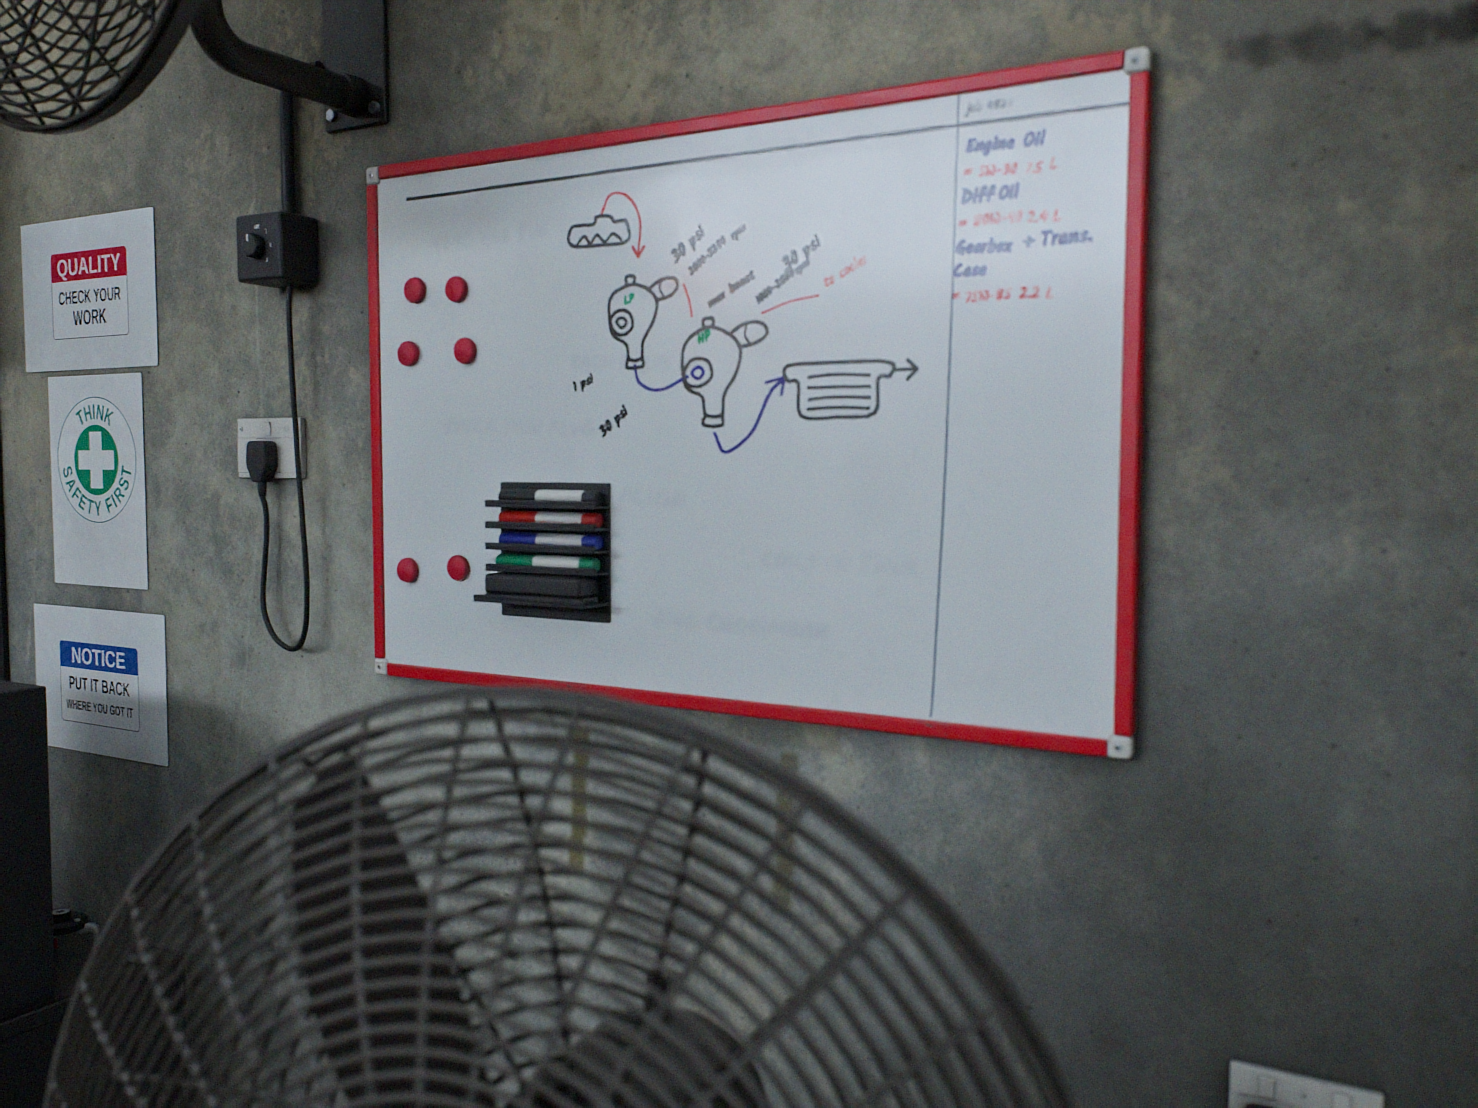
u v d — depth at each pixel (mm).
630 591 1388
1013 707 1182
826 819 682
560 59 1410
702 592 1342
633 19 1360
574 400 1410
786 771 700
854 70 1239
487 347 1466
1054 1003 1195
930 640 1219
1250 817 1099
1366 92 1025
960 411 1191
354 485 1603
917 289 1205
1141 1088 1159
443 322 1497
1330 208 1042
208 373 1725
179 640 1787
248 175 1664
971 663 1200
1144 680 1136
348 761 757
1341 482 1049
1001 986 661
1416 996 1045
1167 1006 1143
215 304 1710
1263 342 1072
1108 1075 1173
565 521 1399
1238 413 1085
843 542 1258
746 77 1298
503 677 1478
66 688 1918
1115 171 1110
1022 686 1177
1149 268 1114
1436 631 1022
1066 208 1132
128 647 1841
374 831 724
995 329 1170
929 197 1194
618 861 678
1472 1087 1029
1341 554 1052
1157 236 1109
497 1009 1536
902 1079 638
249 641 1716
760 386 1294
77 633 1898
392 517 1555
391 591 1563
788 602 1292
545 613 1442
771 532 1297
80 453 1869
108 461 1838
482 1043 667
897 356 1219
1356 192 1032
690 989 651
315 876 803
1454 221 1000
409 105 1522
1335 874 1069
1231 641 1098
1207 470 1100
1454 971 1030
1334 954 1073
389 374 1544
